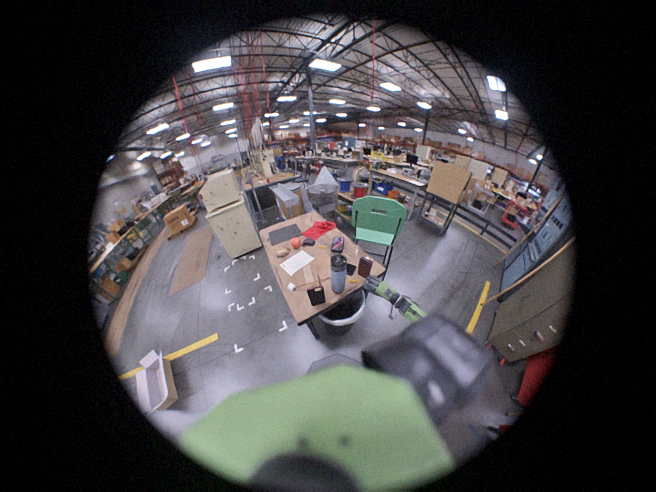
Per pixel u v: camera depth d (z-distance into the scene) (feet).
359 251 3.373
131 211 14.403
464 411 1.886
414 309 1.695
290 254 3.378
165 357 2.844
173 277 5.809
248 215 5.763
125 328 2.998
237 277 5.848
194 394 2.309
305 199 11.961
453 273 5.545
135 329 3.179
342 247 3.384
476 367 0.234
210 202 4.517
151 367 2.184
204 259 6.820
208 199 4.398
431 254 6.524
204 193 4.165
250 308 4.763
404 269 5.904
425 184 7.382
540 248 2.352
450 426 1.724
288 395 0.252
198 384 2.573
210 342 3.667
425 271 5.752
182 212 8.968
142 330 3.275
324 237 3.815
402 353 0.359
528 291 2.223
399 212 2.897
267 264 6.397
